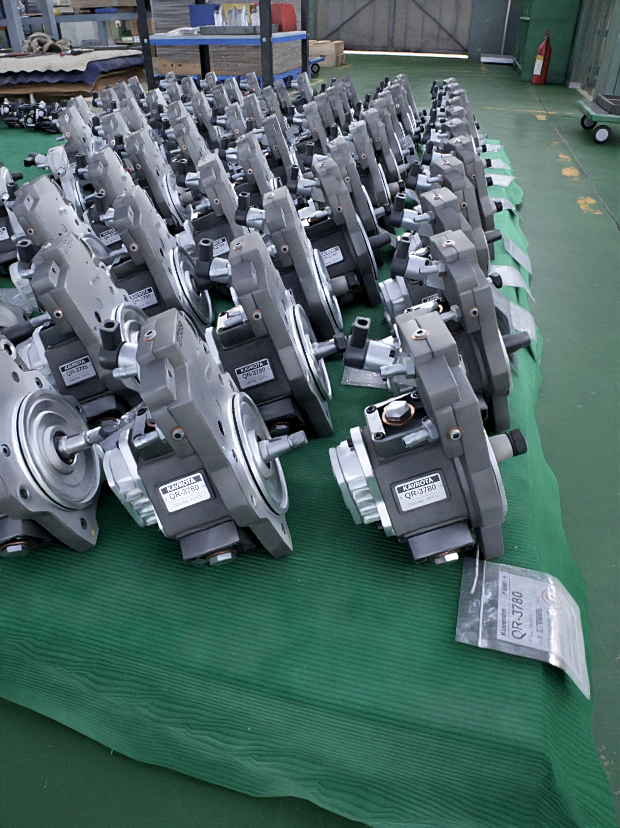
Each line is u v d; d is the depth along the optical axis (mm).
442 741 411
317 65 5749
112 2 4405
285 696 434
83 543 523
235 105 1338
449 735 409
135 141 1050
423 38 8271
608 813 406
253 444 503
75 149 1412
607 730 545
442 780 426
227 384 518
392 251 1179
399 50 8408
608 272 1491
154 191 1082
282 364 580
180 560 533
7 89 2494
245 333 617
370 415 495
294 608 492
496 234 960
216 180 859
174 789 504
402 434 464
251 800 498
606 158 2654
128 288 779
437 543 480
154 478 477
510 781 409
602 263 1542
